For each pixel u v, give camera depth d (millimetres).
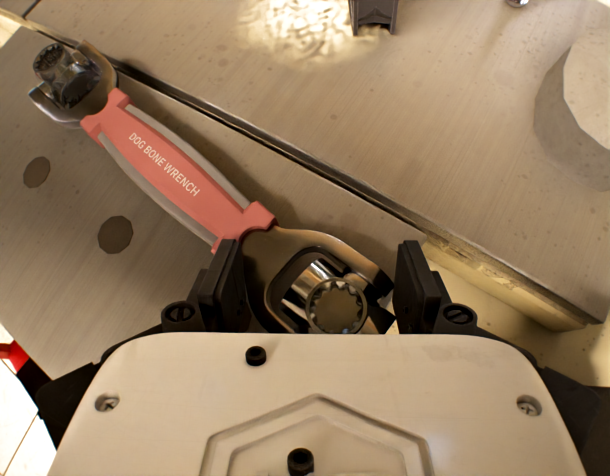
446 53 225
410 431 66
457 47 226
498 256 187
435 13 235
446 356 83
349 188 217
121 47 246
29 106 238
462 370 79
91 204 211
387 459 62
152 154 183
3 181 222
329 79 224
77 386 99
